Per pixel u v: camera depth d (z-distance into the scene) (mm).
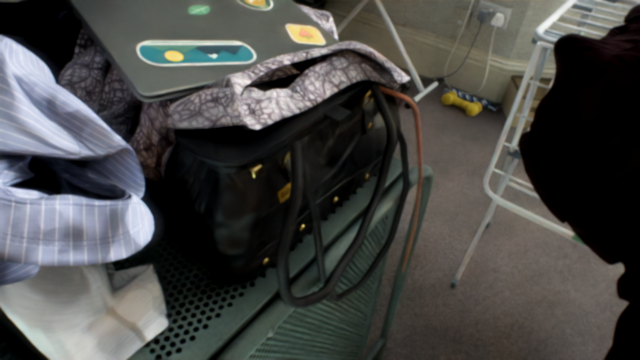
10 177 281
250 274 424
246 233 386
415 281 1281
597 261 1367
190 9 539
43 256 269
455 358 1105
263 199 382
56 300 365
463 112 2015
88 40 511
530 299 1250
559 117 720
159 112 454
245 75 424
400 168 586
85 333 368
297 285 439
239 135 388
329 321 628
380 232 635
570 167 777
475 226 1461
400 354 1107
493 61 2009
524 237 1433
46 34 635
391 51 2328
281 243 350
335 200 500
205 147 372
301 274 454
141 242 300
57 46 522
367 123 497
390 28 2023
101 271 381
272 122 385
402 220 1469
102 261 283
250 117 377
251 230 389
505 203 950
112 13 481
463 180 1642
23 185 362
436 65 2198
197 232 416
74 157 295
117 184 330
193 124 383
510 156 1106
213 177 379
